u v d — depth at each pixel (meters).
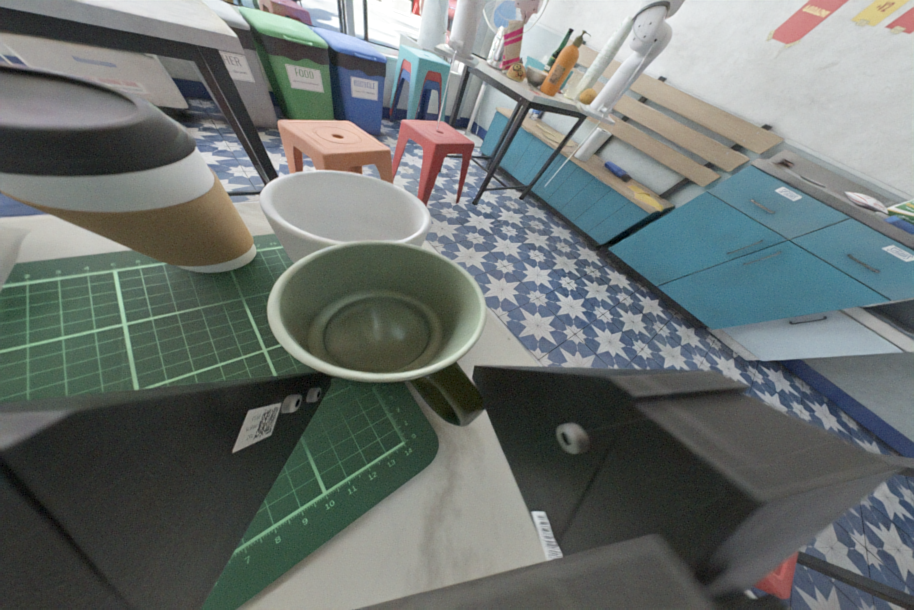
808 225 0.952
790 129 1.097
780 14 0.989
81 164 0.072
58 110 0.073
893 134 0.934
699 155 1.315
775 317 1.149
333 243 0.108
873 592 0.560
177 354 0.121
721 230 1.147
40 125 0.065
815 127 1.049
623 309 1.369
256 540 0.093
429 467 0.125
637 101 1.399
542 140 1.602
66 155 0.070
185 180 0.095
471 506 0.120
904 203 0.927
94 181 0.077
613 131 1.550
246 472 0.052
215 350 0.127
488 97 2.153
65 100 0.077
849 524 0.945
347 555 0.099
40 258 0.131
